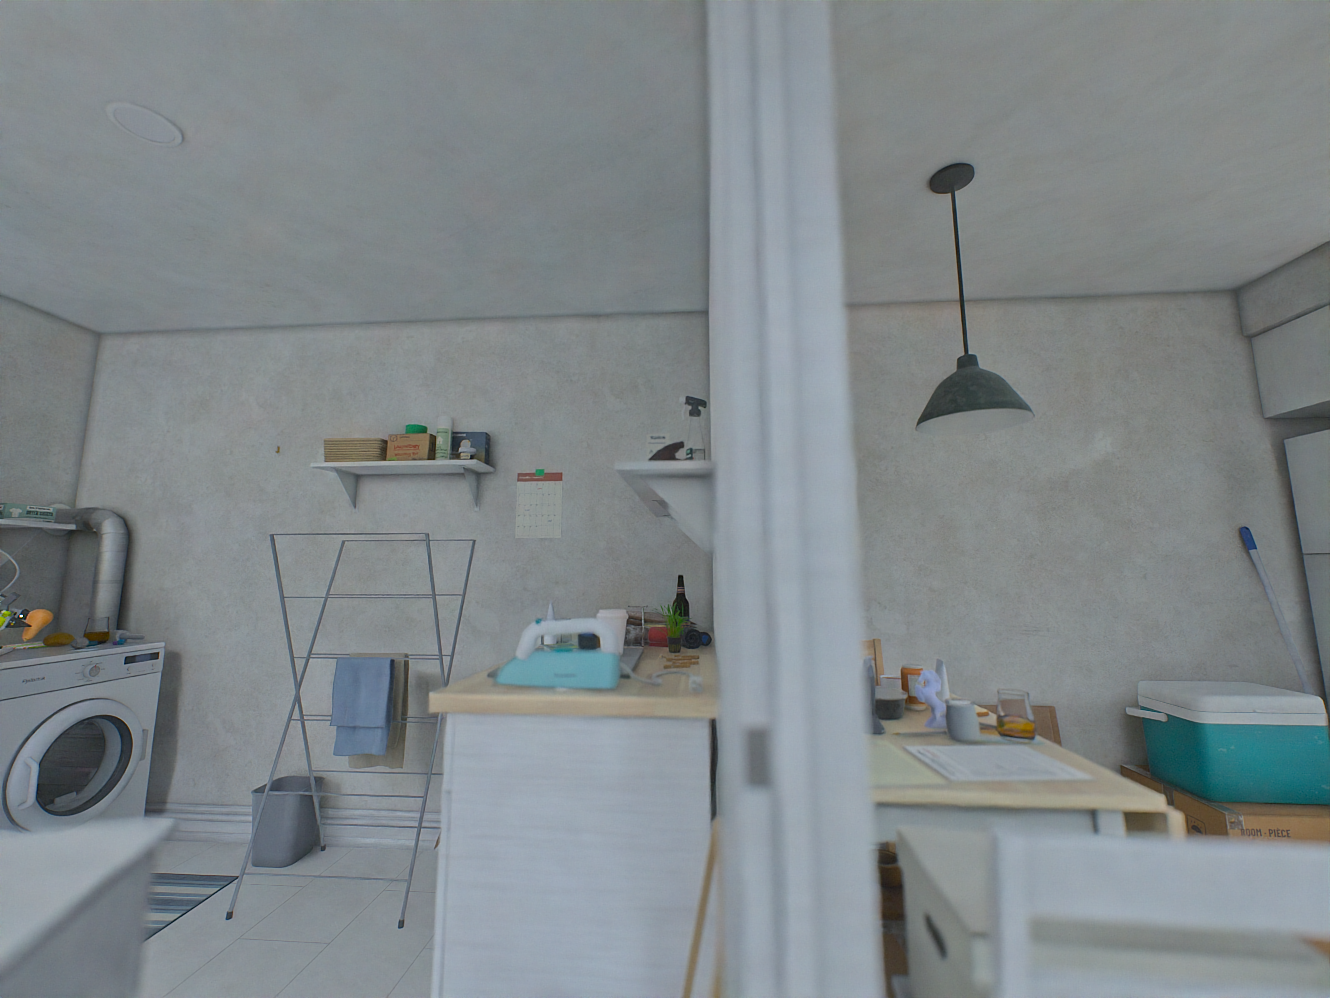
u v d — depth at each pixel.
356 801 2.468
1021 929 0.585
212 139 1.606
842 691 0.582
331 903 2.008
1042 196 1.856
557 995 1.085
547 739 1.154
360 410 2.732
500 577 2.559
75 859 0.546
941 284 2.422
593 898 1.104
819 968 0.547
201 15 1.249
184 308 2.629
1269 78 1.413
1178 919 0.571
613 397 2.639
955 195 1.850
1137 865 0.576
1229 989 0.573
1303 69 1.388
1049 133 1.589
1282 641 2.266
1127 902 0.577
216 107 1.496
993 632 2.358
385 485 2.667
